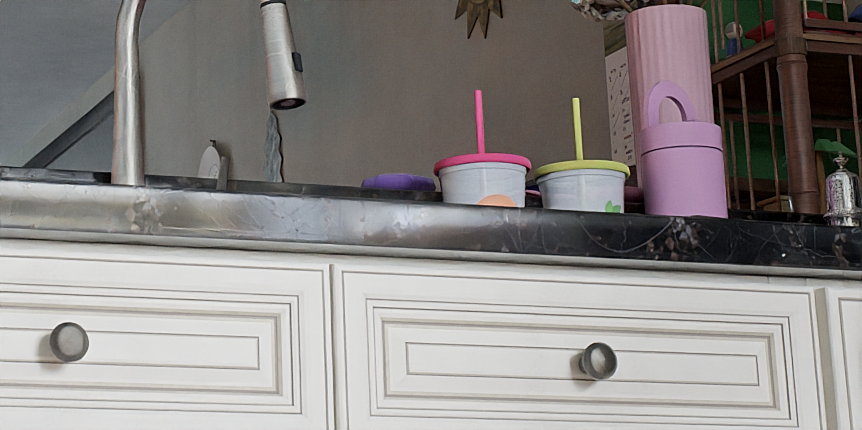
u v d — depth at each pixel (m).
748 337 1.991
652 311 1.961
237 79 6.309
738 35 3.117
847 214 2.583
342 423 1.843
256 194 1.852
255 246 1.866
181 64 6.784
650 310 1.960
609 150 4.315
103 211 1.807
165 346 1.817
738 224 1.983
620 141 4.255
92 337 1.800
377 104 5.375
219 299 1.842
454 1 5.016
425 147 5.101
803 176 2.933
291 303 1.860
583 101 4.426
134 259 1.825
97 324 1.808
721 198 2.611
